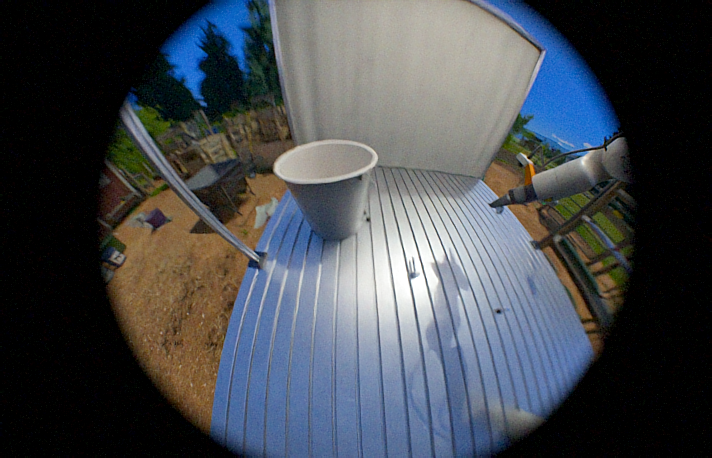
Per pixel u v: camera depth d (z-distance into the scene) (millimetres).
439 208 597
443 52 340
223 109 7832
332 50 348
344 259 406
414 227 509
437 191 695
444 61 372
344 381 192
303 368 201
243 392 129
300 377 185
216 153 2277
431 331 271
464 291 340
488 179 2866
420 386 182
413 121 622
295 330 258
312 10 204
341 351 238
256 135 2435
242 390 131
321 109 555
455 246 456
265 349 212
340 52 360
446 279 370
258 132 2475
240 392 126
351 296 333
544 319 230
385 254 426
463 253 435
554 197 148
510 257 418
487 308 297
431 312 305
